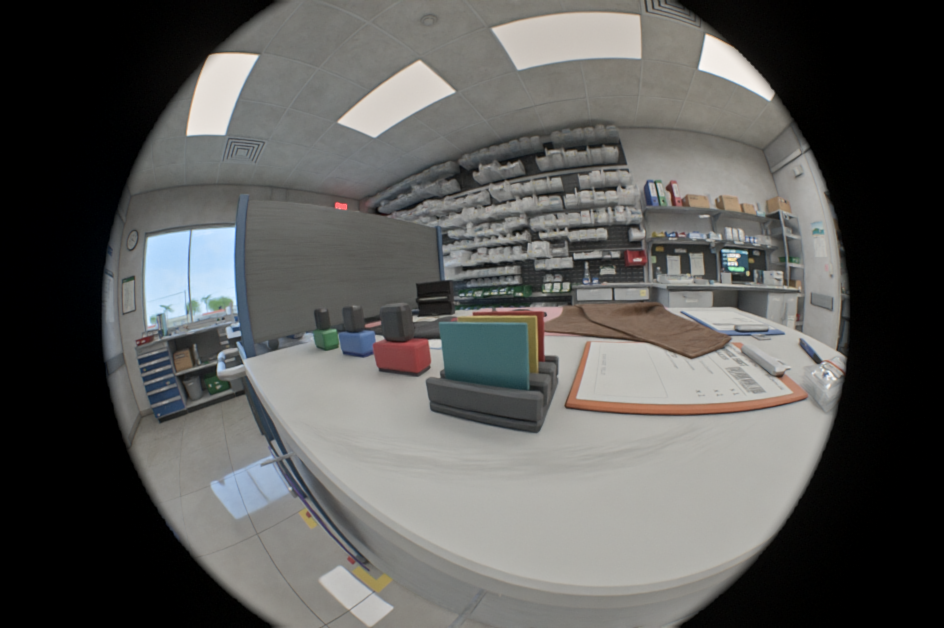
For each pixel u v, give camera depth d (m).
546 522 0.059
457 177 3.064
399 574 0.217
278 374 0.220
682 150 1.540
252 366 0.244
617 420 0.114
